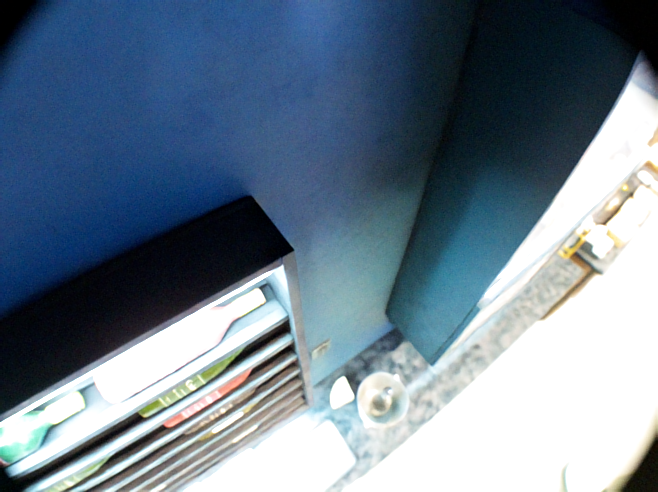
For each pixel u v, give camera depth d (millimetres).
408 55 504
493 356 1657
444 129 708
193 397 634
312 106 468
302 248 706
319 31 393
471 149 673
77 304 403
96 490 709
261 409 939
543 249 1003
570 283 1897
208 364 561
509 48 503
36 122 280
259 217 485
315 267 797
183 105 361
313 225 672
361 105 522
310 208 627
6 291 369
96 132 323
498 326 1752
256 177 498
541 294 1859
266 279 645
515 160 598
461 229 809
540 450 2135
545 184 567
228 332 604
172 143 384
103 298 409
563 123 489
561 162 523
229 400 739
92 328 384
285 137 478
